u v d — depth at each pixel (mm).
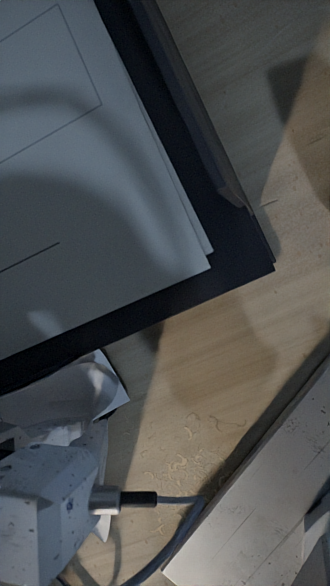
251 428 279
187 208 196
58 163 206
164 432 292
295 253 263
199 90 267
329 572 202
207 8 261
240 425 280
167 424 291
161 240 199
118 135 199
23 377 223
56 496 165
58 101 203
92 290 209
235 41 259
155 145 195
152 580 305
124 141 198
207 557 279
